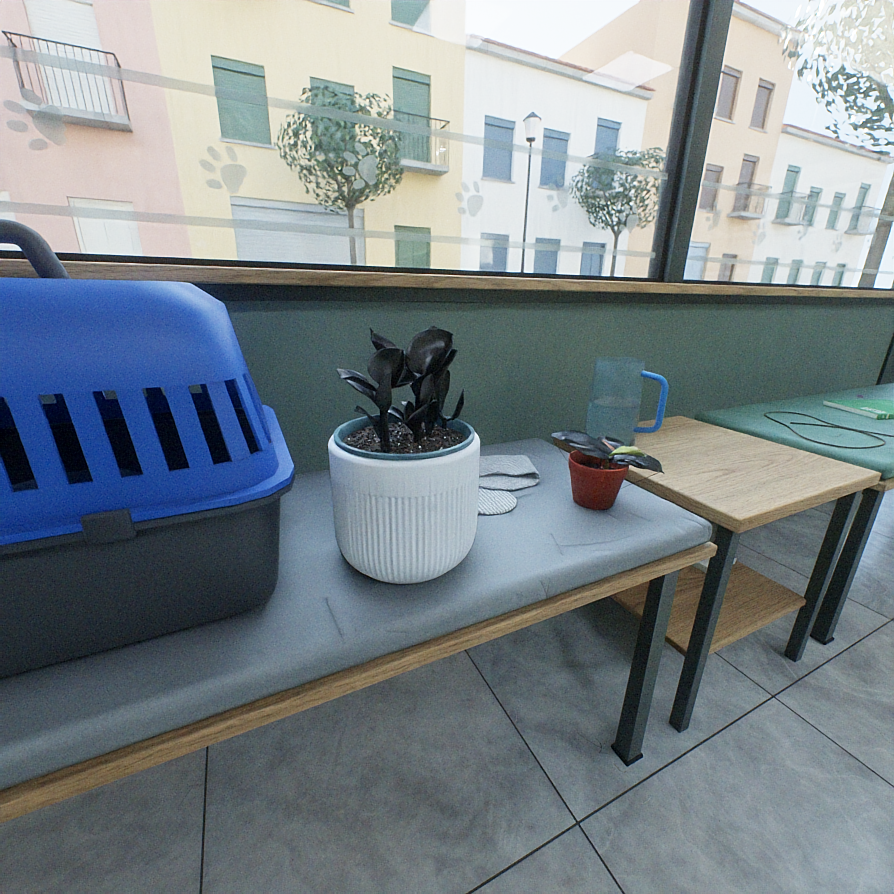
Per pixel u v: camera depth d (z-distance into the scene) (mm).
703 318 1239
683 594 907
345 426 480
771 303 1338
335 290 771
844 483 742
